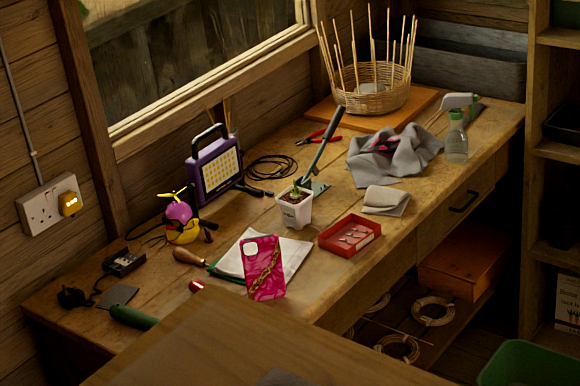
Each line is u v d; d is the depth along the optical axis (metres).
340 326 1.916
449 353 2.877
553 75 2.359
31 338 2.008
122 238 2.079
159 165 2.202
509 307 3.044
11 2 1.753
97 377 0.459
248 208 2.135
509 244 2.790
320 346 0.461
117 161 2.025
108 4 2.940
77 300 1.858
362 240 1.923
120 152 2.025
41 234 1.956
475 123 2.390
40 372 2.055
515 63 2.398
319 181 2.211
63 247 2.018
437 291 2.760
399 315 2.679
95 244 2.095
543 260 2.513
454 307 2.670
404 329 2.621
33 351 2.022
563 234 2.485
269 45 2.411
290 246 1.951
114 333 1.774
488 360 2.831
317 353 0.457
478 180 2.311
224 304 0.501
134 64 3.106
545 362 2.632
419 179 2.166
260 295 1.802
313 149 2.361
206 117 2.299
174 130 2.215
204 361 0.461
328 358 0.452
